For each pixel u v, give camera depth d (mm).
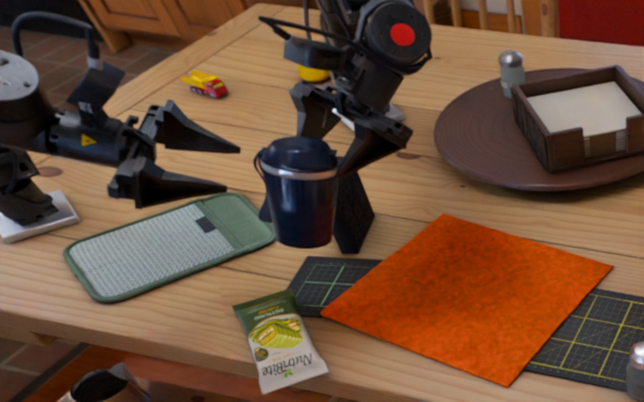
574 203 1185
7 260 1126
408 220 1168
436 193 1218
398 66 854
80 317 1034
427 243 1118
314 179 843
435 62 1547
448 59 1555
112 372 1232
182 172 1282
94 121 789
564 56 1548
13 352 2005
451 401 903
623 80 1256
